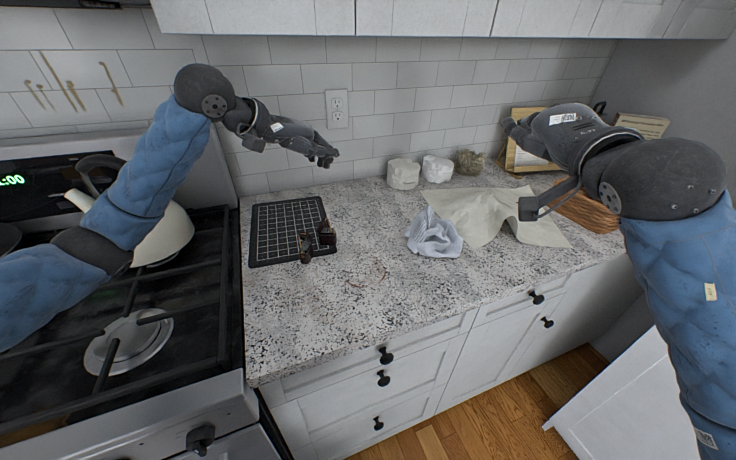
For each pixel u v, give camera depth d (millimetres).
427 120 1012
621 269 930
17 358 489
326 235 707
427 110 988
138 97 679
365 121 927
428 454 1112
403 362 711
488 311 743
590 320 1171
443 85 956
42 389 450
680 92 1001
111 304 585
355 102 879
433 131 1048
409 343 677
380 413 869
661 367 733
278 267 664
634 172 215
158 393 449
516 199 946
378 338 534
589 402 941
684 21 766
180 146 368
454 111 1032
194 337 528
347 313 564
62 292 322
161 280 641
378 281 635
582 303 989
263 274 645
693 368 228
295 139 467
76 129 670
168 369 480
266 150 863
